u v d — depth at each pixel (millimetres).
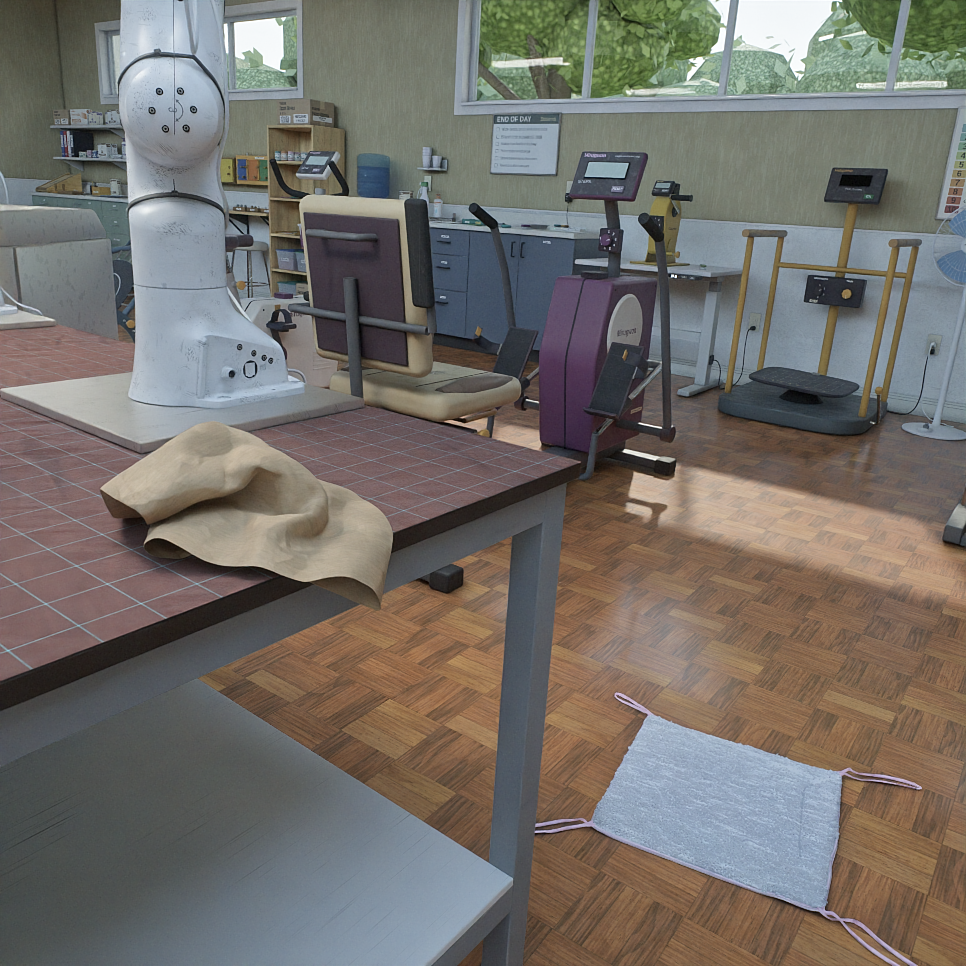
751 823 1525
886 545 2924
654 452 3893
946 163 4624
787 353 5344
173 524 638
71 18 8963
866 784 1671
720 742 1755
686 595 2453
